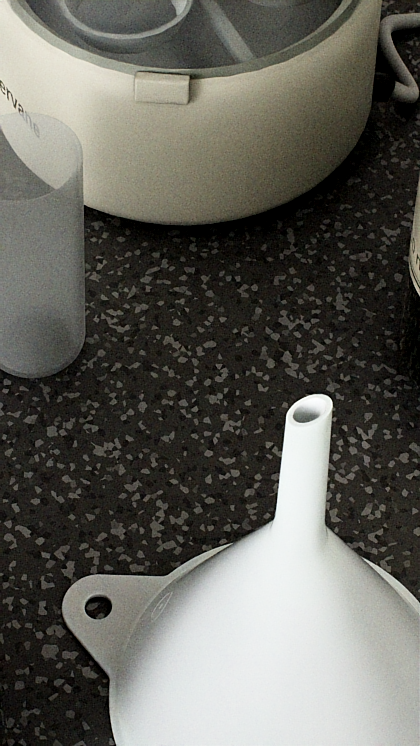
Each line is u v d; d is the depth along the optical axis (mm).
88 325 547
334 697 418
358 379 535
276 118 543
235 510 502
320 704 417
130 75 529
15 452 514
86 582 482
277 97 537
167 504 502
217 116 534
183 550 492
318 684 415
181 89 523
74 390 530
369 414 526
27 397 527
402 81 621
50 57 538
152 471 510
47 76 541
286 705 416
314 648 412
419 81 629
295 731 418
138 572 487
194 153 544
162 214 563
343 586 413
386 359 541
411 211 584
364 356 541
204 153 544
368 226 579
